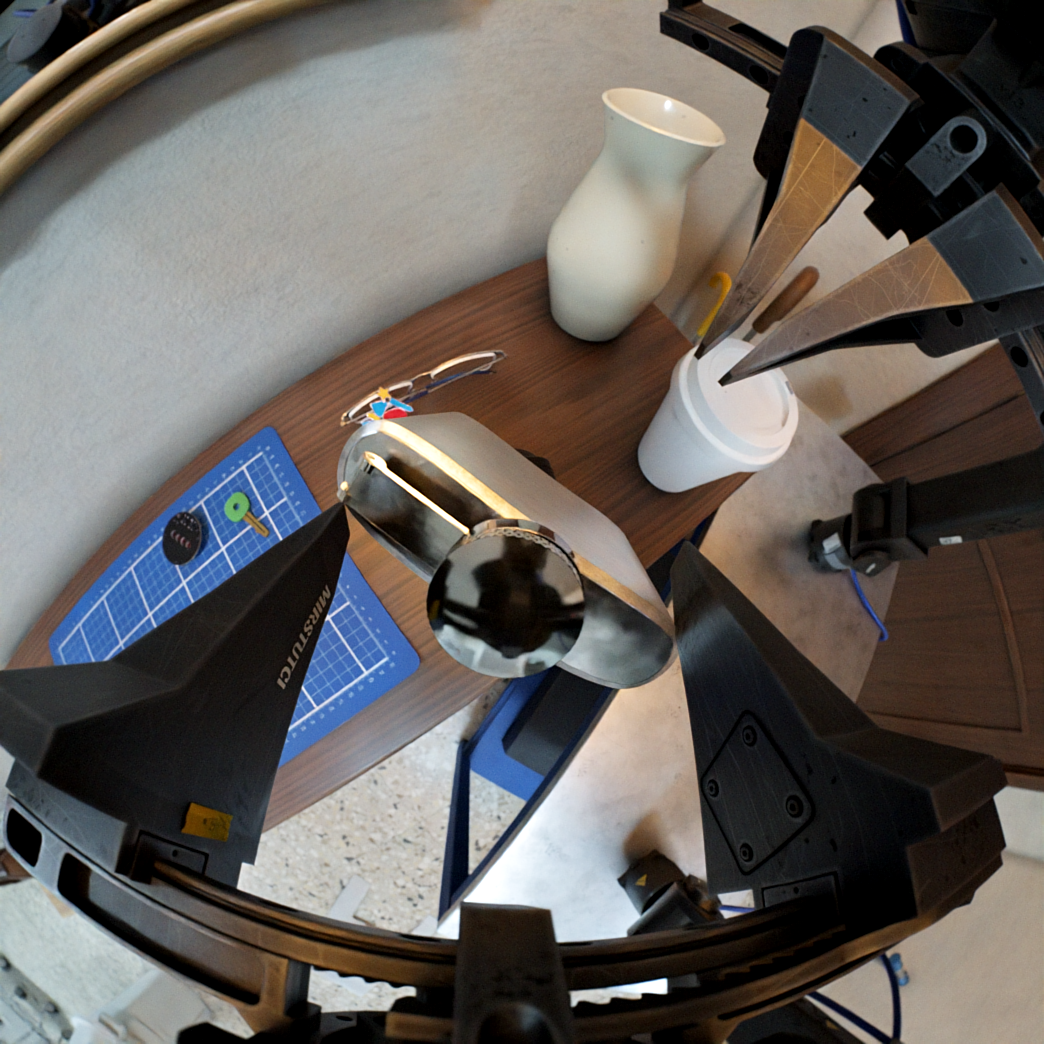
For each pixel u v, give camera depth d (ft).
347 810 3.064
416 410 1.086
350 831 3.020
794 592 1.371
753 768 0.204
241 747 0.189
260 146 0.449
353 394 1.076
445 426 0.367
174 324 0.652
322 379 1.075
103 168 0.257
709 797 0.241
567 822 1.131
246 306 0.770
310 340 1.026
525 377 1.141
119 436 0.747
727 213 1.671
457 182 0.825
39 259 0.275
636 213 0.709
